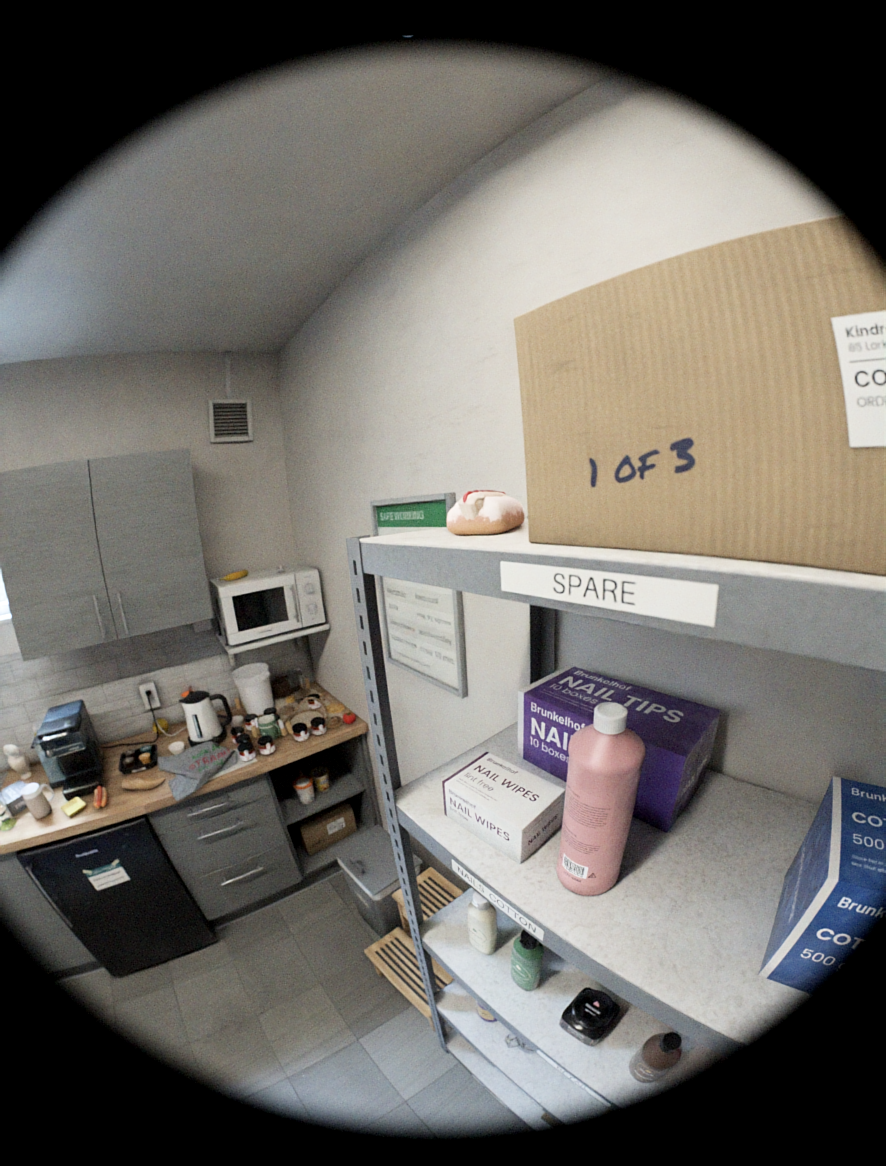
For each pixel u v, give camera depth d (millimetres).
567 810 395
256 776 1432
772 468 177
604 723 362
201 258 881
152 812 1166
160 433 1510
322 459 1552
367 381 1190
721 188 353
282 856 1528
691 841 437
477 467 902
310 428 1598
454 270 808
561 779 617
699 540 222
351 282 1157
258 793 1441
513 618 909
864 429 130
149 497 1288
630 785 352
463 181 704
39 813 927
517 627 904
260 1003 1050
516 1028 471
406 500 1106
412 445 1074
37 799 932
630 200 465
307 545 1854
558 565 276
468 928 647
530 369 297
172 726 1668
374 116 497
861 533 144
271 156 562
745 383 176
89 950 916
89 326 1025
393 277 984
